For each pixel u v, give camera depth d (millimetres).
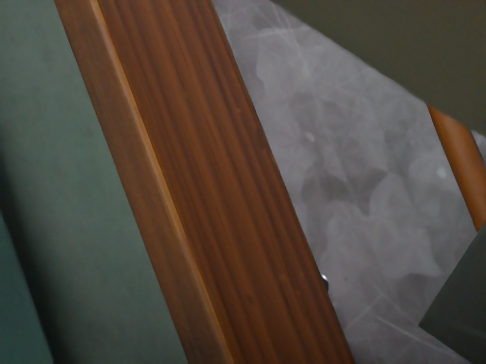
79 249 410
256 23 473
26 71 426
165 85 434
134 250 431
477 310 119
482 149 428
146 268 432
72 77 443
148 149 414
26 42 432
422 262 442
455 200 434
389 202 447
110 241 424
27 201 401
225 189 436
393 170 446
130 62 424
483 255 126
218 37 473
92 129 440
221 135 448
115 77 419
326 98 459
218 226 424
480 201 418
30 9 441
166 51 443
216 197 430
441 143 427
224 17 480
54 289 394
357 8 74
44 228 402
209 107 449
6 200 394
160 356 419
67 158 424
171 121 428
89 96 426
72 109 436
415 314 444
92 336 398
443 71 73
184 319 408
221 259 418
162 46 442
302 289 448
